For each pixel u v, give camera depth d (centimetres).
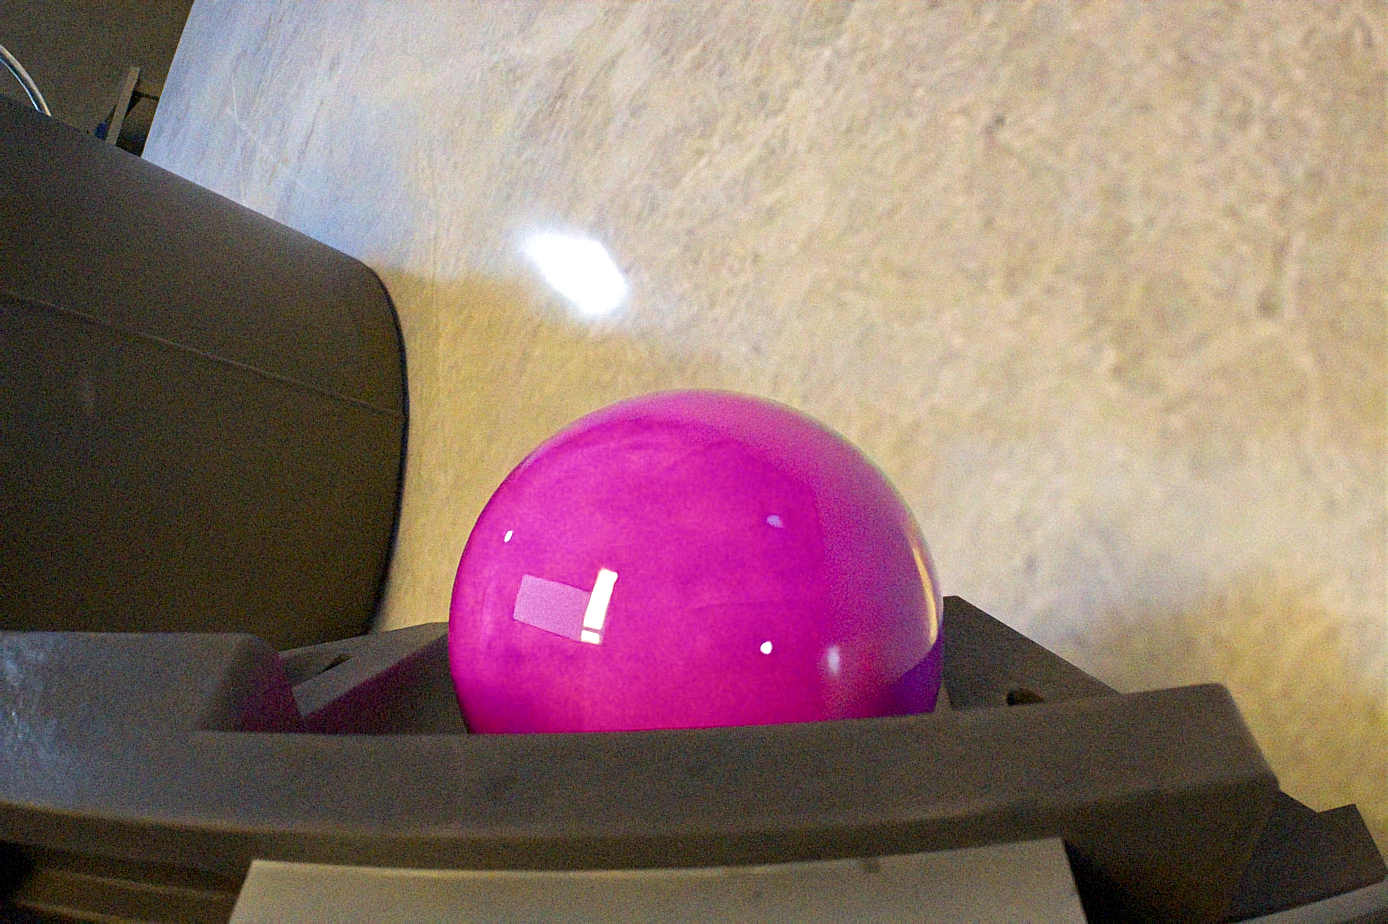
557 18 34.2
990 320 19.4
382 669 7.9
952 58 21.1
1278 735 14.0
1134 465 16.8
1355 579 13.5
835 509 7.7
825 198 23.2
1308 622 14.0
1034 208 19.1
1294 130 15.2
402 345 37.8
